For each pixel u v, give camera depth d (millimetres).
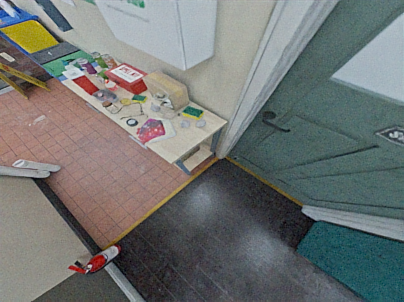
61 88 2188
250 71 441
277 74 437
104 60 915
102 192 1452
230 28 390
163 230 1286
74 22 1003
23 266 798
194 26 368
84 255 1090
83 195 1441
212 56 506
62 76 1194
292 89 493
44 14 1262
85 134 1786
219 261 1176
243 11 340
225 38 422
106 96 899
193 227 1293
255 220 1310
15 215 1014
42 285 781
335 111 465
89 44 1185
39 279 794
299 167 876
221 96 664
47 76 2248
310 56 385
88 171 1559
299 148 736
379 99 369
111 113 836
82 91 927
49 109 1992
